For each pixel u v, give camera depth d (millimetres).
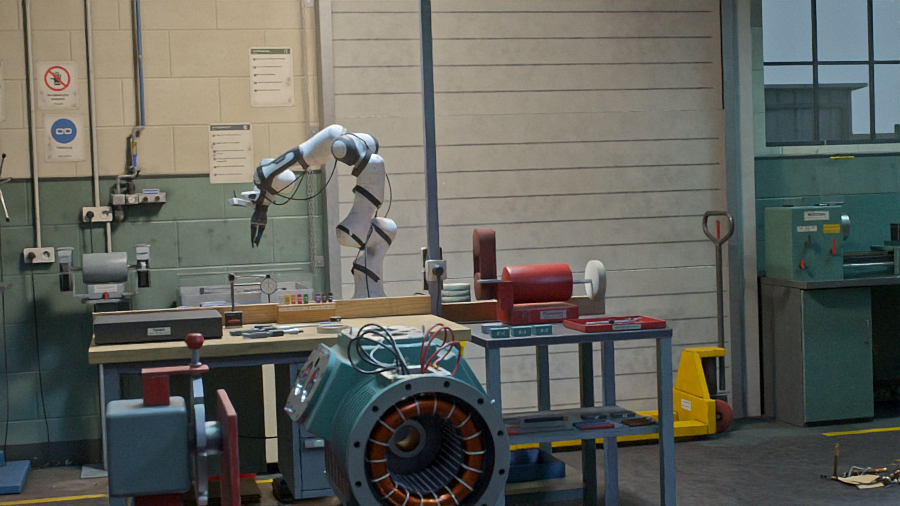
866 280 7154
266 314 4682
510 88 7275
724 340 7507
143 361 4063
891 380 7937
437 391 2330
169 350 4036
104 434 6596
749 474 6052
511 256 7252
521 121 7241
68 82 6778
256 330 4286
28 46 6708
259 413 4806
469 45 7213
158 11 6874
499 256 7236
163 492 2449
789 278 7249
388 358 2562
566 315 4740
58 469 6734
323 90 6911
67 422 6833
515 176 7243
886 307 7914
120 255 6592
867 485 5741
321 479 4205
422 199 7125
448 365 2591
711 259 7529
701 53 7531
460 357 2513
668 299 7420
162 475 2445
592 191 7350
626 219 7402
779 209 7328
